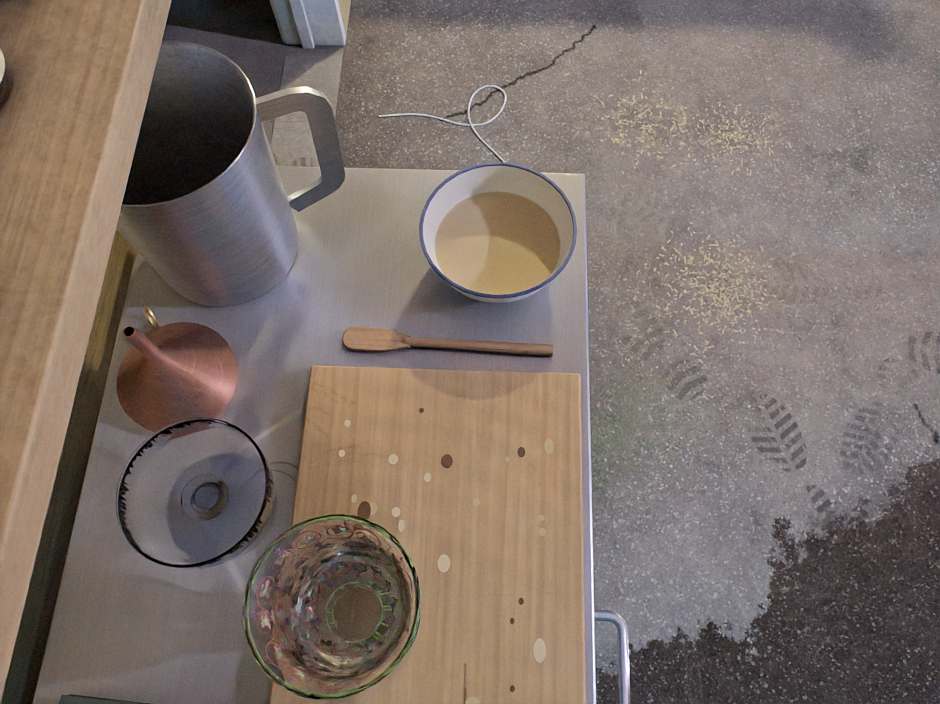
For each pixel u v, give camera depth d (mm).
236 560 674
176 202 584
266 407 726
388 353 746
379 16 2032
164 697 633
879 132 1882
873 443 1588
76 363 289
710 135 1882
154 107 693
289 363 743
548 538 664
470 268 752
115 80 320
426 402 711
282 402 728
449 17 2029
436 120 1904
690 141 1875
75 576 669
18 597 258
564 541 663
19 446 261
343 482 684
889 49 1979
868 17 2019
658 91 1933
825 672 1426
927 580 1486
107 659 644
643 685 1420
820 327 1688
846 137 1877
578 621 639
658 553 1509
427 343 740
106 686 636
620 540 1518
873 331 1683
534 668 625
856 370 1649
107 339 811
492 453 693
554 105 1919
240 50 1992
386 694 619
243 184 621
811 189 1821
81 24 331
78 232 292
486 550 661
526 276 748
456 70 1963
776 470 1569
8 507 253
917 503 1542
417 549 661
